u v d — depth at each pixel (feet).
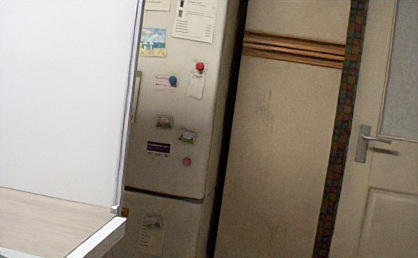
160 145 7.644
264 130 8.269
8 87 5.576
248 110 8.278
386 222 8.494
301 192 8.273
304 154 8.204
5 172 5.689
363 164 8.468
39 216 5.029
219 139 8.227
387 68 8.253
